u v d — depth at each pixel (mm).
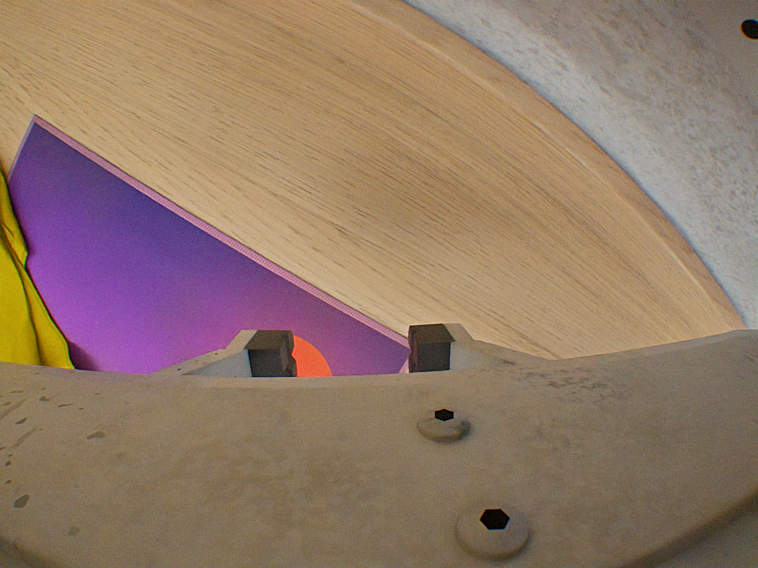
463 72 145
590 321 245
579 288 239
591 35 102
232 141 185
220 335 199
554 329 240
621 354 53
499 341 232
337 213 202
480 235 219
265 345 85
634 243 205
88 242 175
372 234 207
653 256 202
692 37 72
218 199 189
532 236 226
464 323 226
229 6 170
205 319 196
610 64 110
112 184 173
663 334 265
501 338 232
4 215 150
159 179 180
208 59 174
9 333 164
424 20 136
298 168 194
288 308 204
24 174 157
